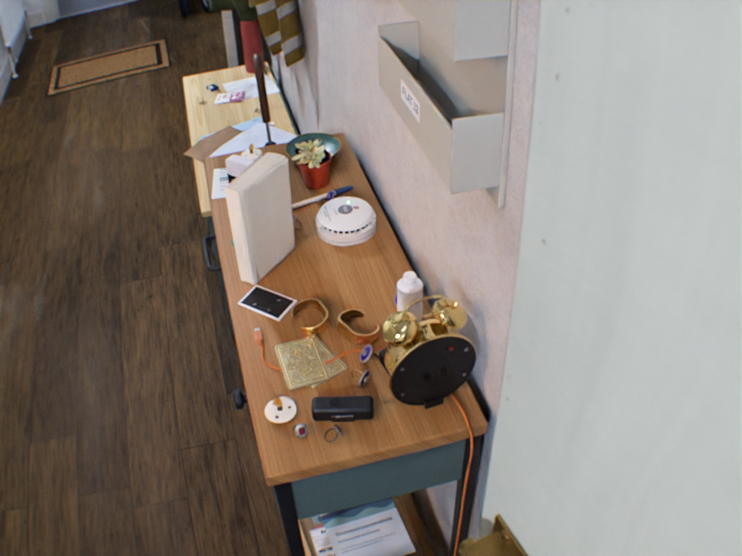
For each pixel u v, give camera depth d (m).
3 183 3.013
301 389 1.029
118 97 3.566
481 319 0.986
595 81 0.161
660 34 0.136
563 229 0.194
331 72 1.661
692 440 0.166
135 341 2.250
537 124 0.190
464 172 0.781
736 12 0.116
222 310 2.346
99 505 1.794
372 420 0.984
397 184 1.282
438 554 1.570
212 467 1.892
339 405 0.969
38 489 1.824
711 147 0.134
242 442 1.954
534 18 0.645
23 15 4.238
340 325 1.100
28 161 3.142
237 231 1.137
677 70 0.136
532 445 0.250
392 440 0.958
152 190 2.887
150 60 3.877
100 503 1.799
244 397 1.122
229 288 1.193
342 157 1.479
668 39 0.135
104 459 1.908
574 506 0.233
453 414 0.987
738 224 0.134
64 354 2.212
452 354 0.953
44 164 3.108
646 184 0.157
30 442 1.947
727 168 0.132
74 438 1.961
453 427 0.970
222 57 3.851
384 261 1.231
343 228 1.247
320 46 1.731
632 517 0.201
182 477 1.867
